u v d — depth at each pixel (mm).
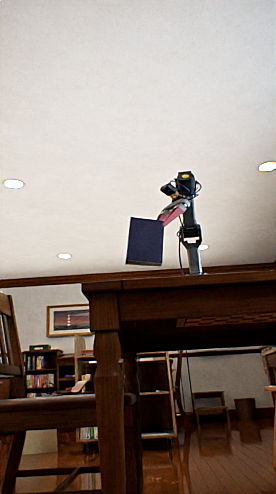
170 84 2557
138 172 3555
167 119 2884
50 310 6315
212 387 5807
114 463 924
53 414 1210
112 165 3424
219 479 1994
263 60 2409
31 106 2681
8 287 6503
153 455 2870
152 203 4153
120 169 3492
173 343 1889
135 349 1848
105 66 2388
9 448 3769
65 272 6286
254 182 3842
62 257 5595
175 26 2152
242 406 5435
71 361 5523
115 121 2874
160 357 4023
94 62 2355
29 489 2008
